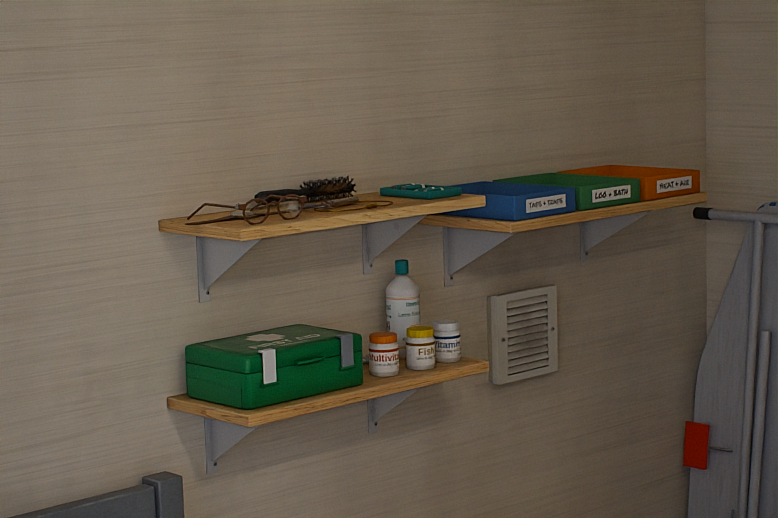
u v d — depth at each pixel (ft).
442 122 11.343
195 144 10.031
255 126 10.313
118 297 9.759
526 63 11.831
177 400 9.958
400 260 10.919
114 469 9.834
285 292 10.569
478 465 11.830
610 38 12.392
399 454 11.322
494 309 11.698
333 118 10.715
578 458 12.524
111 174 9.663
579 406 12.486
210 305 10.196
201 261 10.115
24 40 9.229
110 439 9.799
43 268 9.419
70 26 9.411
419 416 11.417
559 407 12.341
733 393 12.992
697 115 13.131
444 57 11.309
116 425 9.819
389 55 10.985
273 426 10.590
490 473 11.917
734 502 12.991
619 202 11.344
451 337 10.713
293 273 10.600
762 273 12.808
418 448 11.434
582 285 12.402
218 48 10.086
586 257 12.394
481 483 11.864
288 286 10.581
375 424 11.140
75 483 9.666
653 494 13.140
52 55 9.350
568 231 12.256
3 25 9.138
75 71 9.454
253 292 10.403
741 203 13.062
